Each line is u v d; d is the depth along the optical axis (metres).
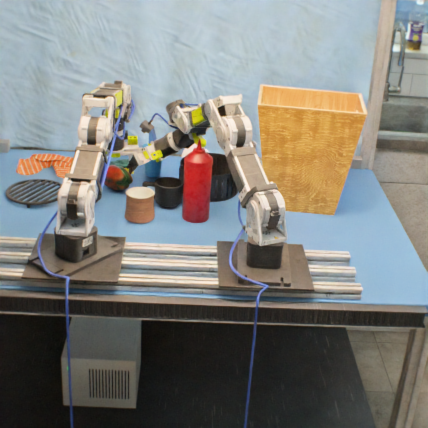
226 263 1.875
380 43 2.420
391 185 2.907
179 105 2.201
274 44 2.478
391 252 2.057
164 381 2.503
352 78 2.545
